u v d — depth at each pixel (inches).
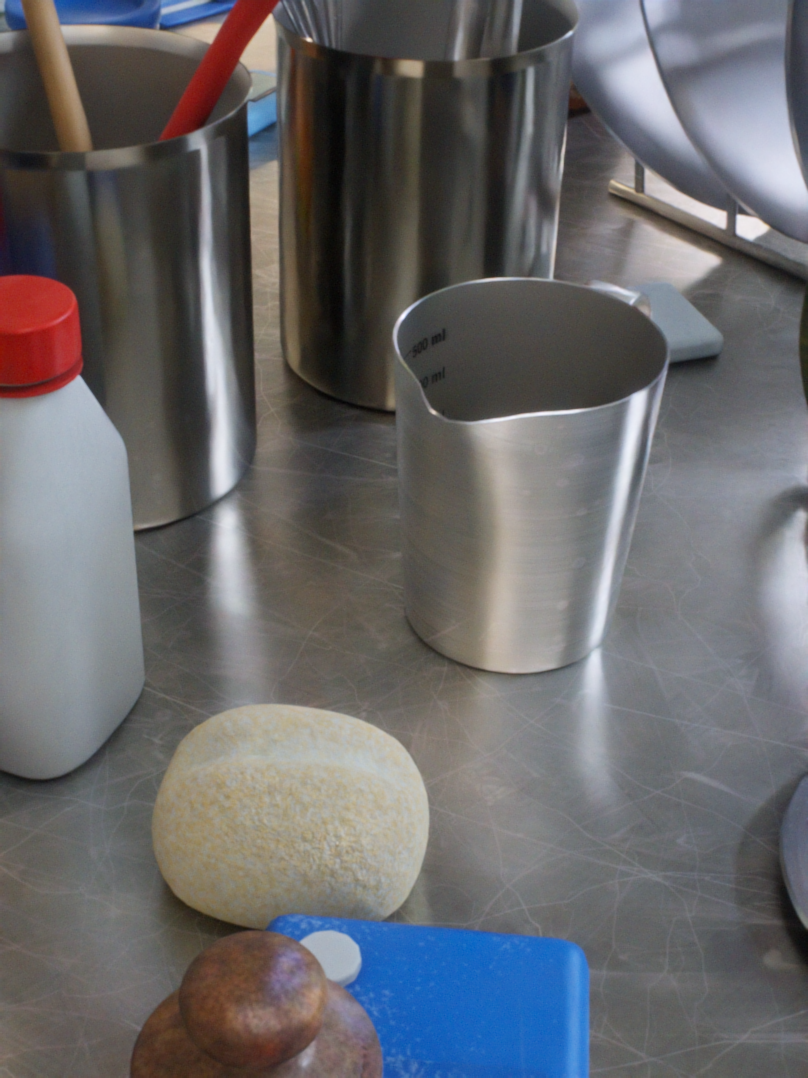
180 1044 13.49
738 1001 18.50
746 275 33.14
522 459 20.53
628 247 34.03
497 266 27.09
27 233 22.25
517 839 20.42
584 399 23.65
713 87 31.23
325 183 26.43
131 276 22.82
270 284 32.27
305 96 25.92
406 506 22.37
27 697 20.04
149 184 22.19
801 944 19.19
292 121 26.50
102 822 20.46
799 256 33.91
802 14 28.67
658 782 21.30
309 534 25.53
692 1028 18.18
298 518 25.87
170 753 21.49
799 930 19.36
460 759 21.55
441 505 21.53
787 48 28.73
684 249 34.03
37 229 22.20
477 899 19.61
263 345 30.30
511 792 21.08
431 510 21.75
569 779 21.30
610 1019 18.25
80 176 21.78
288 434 27.85
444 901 19.57
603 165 37.44
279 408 28.52
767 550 25.51
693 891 19.80
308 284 27.80
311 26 27.27
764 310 31.94
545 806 20.89
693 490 26.81
